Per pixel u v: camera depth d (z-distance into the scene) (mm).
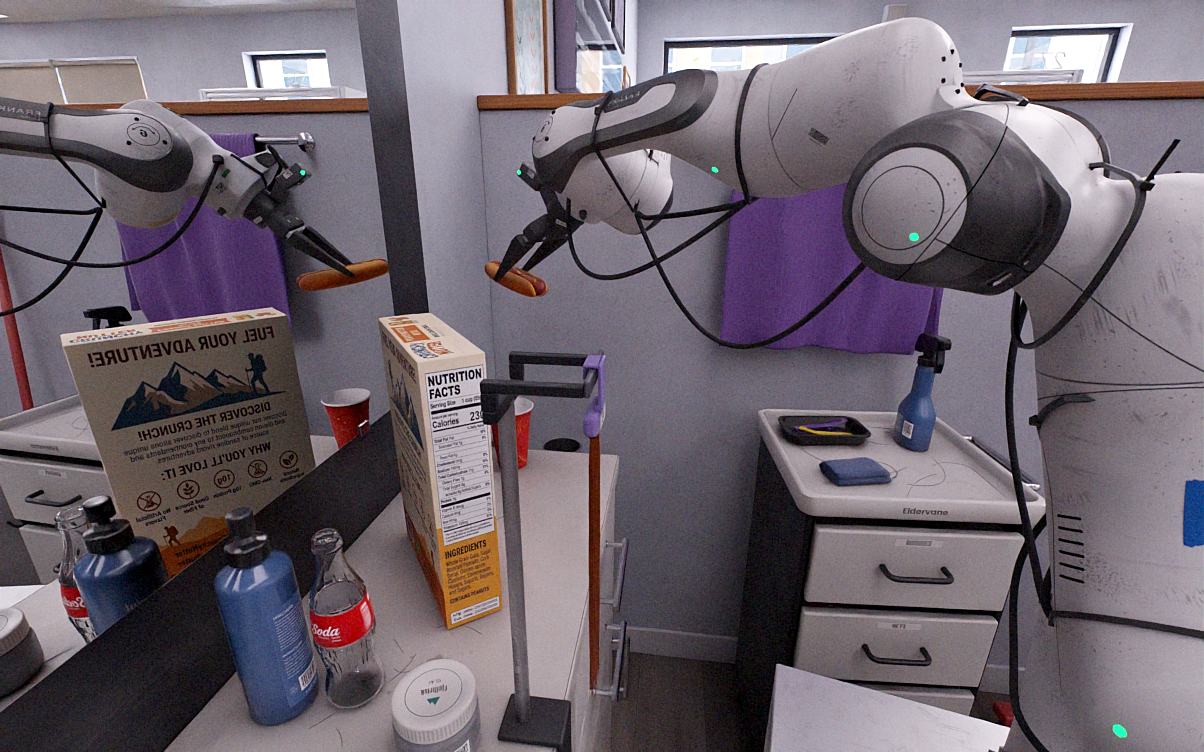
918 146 315
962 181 301
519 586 435
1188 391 289
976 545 896
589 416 360
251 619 445
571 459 963
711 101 467
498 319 1354
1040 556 1367
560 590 650
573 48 1854
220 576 446
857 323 1167
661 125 490
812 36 5115
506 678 533
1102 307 306
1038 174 297
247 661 458
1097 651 318
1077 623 335
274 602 452
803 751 637
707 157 491
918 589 932
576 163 591
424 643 574
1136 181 292
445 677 465
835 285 1149
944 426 1156
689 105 470
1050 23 4757
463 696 448
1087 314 313
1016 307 377
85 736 401
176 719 477
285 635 466
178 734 480
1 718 349
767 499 1181
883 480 973
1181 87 1009
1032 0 4722
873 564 922
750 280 1167
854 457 1073
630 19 4444
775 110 432
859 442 1112
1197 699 277
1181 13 4615
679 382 1344
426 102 951
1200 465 294
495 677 534
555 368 1377
